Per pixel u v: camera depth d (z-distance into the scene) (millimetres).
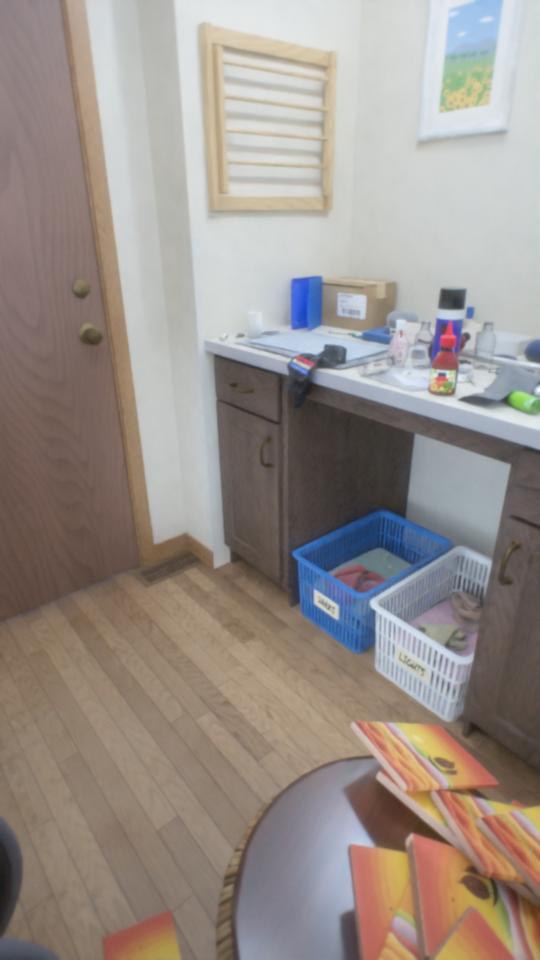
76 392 1780
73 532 1940
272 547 1850
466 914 613
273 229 1819
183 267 1722
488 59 1500
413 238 1844
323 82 1757
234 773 1366
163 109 1569
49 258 1597
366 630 1695
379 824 787
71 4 1419
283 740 1450
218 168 1598
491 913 640
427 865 665
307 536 1863
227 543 2094
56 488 1845
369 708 1540
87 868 1170
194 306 1733
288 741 1447
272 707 1548
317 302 1903
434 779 761
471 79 1549
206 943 1046
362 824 787
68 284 1654
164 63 1506
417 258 1853
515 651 1204
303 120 1756
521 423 1029
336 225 1986
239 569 2158
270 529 1828
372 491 2021
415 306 1913
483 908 642
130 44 1548
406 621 1726
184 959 1024
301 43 1664
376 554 2015
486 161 1588
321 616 1806
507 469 1816
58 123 1500
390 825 786
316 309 1905
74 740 1459
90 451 1879
